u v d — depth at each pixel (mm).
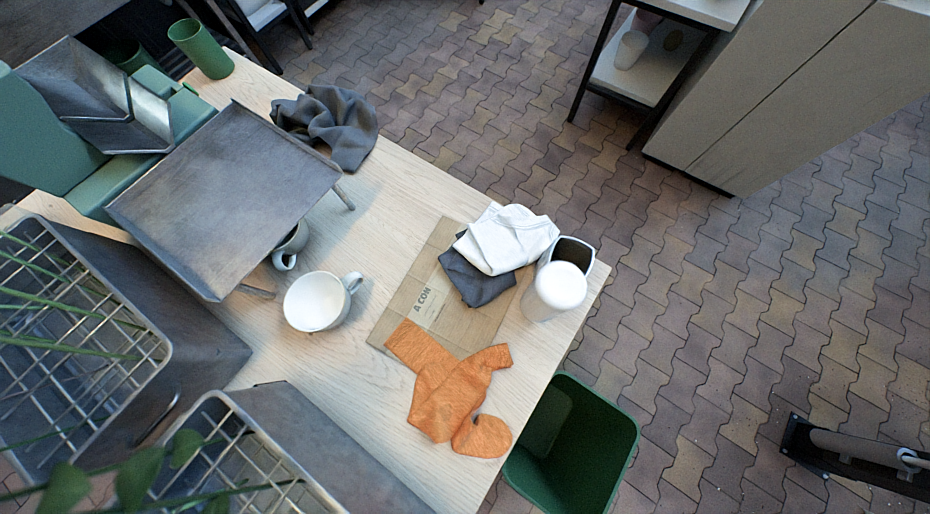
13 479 1253
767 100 1132
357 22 2166
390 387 495
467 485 445
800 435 1187
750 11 1044
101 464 379
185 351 401
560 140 1751
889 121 1719
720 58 1112
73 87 538
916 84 894
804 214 1541
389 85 1944
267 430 356
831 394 1259
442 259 543
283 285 561
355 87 1948
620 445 825
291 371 508
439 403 468
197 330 457
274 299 552
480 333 515
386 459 460
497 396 485
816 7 886
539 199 1622
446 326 521
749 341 1341
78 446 396
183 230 467
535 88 1894
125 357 368
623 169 1669
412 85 1938
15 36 1116
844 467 1030
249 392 401
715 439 1218
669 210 1574
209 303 554
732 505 1143
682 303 1408
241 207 478
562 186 1645
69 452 383
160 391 394
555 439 1209
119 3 1276
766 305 1392
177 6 1777
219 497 267
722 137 1333
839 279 1422
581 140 1746
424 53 2034
